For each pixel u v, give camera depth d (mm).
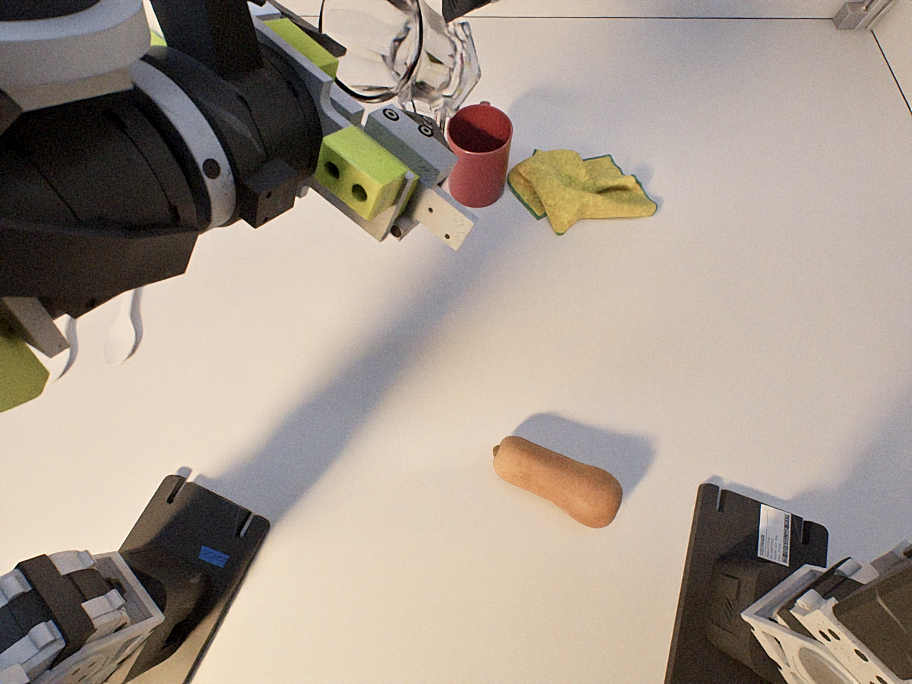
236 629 403
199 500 434
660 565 420
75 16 87
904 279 531
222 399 481
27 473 454
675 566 420
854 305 519
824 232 556
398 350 501
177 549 418
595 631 401
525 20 703
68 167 107
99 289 112
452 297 525
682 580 414
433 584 415
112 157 115
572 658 394
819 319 512
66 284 104
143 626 318
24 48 78
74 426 471
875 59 667
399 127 193
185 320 515
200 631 394
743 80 653
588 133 617
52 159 105
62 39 81
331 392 483
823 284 529
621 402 478
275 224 564
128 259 115
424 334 508
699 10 692
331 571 420
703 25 697
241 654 396
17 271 94
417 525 434
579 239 553
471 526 434
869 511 437
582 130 619
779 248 547
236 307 521
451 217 202
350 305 521
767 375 488
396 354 499
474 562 422
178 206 134
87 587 284
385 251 548
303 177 190
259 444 463
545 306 520
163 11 134
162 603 345
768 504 440
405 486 447
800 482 447
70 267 102
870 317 513
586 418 472
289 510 440
